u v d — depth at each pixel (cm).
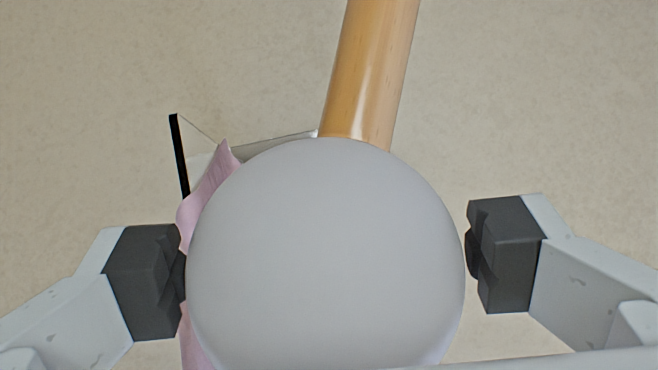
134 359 36.2
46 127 38.2
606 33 38.5
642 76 38.1
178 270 10.3
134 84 38.5
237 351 8.5
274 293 8.1
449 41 38.6
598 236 36.8
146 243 9.4
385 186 9.0
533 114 37.9
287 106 38.1
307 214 8.4
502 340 36.0
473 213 9.8
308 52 38.6
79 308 8.3
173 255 9.9
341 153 9.5
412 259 8.5
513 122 37.8
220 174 32.9
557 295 8.6
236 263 8.4
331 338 8.0
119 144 38.0
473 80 38.2
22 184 37.7
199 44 38.8
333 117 11.0
